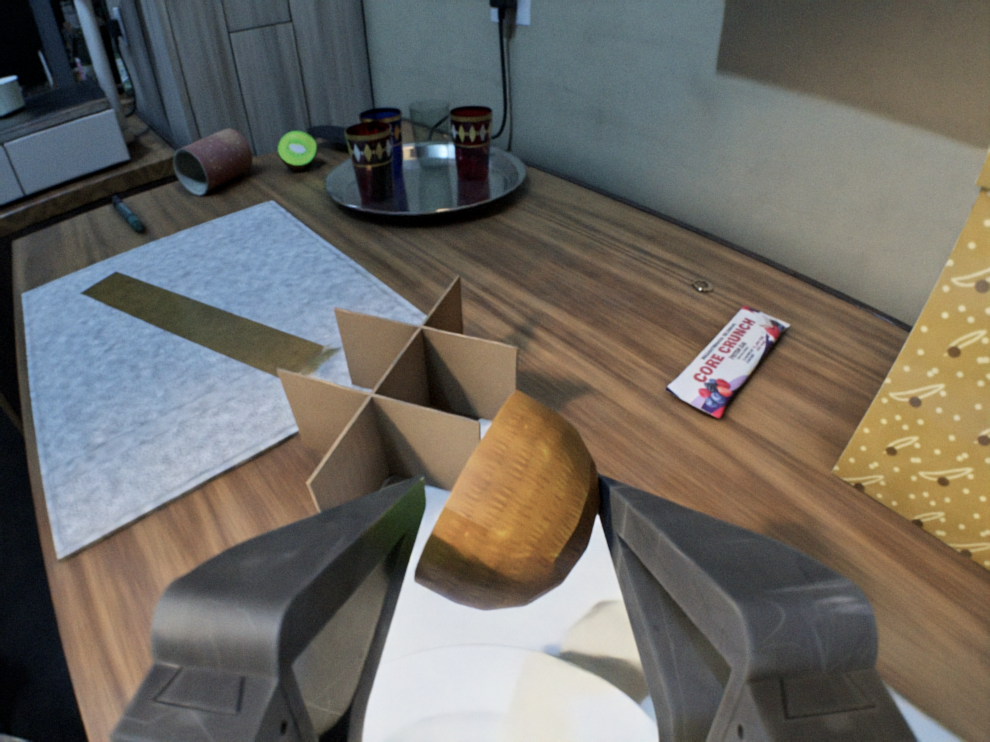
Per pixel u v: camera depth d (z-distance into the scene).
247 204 0.680
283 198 0.690
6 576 1.191
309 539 0.092
